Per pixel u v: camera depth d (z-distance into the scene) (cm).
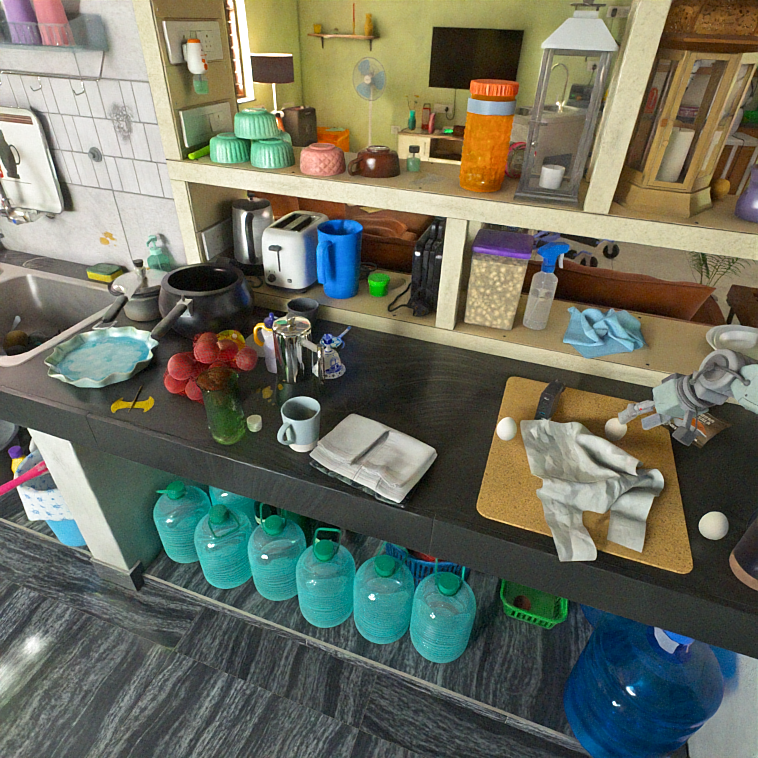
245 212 150.0
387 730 134.0
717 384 80.7
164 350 132.4
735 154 475.1
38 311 173.4
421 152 571.6
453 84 552.0
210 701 138.4
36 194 161.9
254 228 152.5
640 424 112.7
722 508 94.2
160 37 118.8
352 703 139.1
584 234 110.8
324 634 149.4
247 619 154.8
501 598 151.1
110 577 164.5
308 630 150.2
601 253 418.3
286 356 104.8
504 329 136.6
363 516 96.6
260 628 155.3
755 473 101.9
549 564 86.4
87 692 139.4
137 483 153.6
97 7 123.1
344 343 136.3
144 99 132.6
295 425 97.3
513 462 101.8
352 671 145.9
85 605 159.6
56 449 130.0
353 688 142.2
